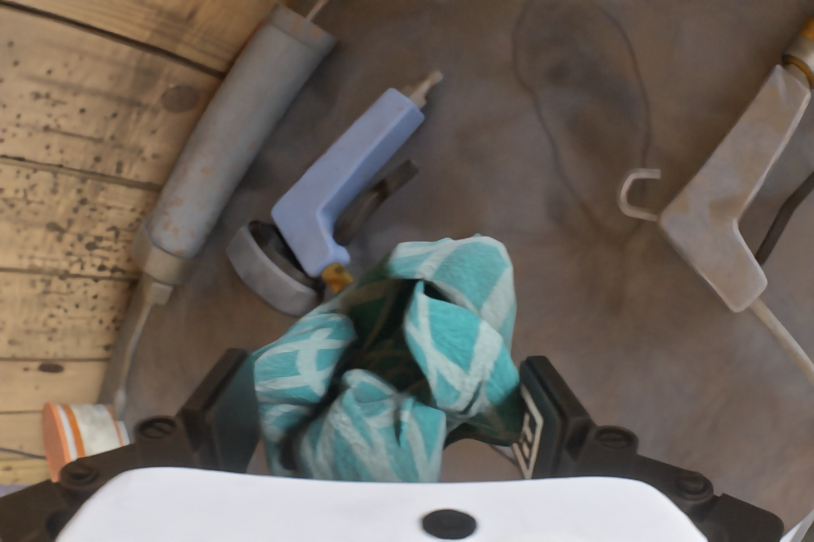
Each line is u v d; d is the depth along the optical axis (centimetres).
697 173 19.8
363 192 33.3
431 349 12.1
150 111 41.3
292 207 31.2
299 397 13.6
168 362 46.6
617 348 23.7
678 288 22.1
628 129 23.8
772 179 19.2
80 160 38.9
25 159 33.7
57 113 33.5
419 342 12.0
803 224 18.1
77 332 52.8
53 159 36.3
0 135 29.8
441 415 12.9
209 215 38.4
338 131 35.1
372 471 11.4
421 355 11.9
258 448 37.9
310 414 14.0
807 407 17.3
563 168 25.8
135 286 55.7
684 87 21.9
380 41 33.6
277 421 14.0
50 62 29.5
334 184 30.1
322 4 33.2
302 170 36.8
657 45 22.7
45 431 49.6
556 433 10.3
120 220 47.4
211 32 39.5
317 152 36.1
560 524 5.8
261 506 6.1
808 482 16.5
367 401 13.1
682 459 21.1
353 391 12.8
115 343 59.4
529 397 12.5
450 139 29.9
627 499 6.4
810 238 17.9
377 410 12.8
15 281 40.7
